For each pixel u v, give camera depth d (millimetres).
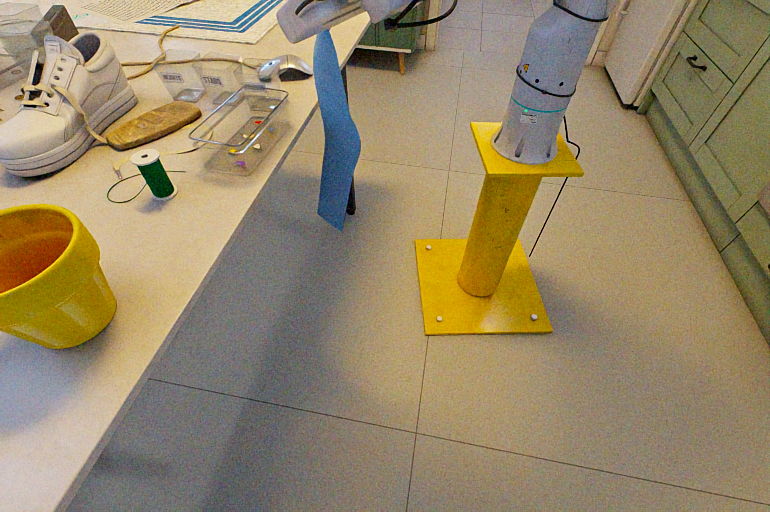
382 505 895
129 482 915
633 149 1930
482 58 2660
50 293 272
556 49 696
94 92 531
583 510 897
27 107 476
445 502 902
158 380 1084
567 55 700
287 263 1382
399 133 1985
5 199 456
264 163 515
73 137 501
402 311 1255
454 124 2057
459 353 1159
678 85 1821
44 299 270
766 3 1358
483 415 1037
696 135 1626
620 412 1051
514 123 834
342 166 685
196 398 1052
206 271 389
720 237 1462
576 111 2181
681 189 1720
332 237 1474
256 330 1197
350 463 953
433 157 1847
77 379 312
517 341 1190
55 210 308
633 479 942
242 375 1098
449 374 1113
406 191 1670
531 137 830
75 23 838
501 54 2714
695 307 1290
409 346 1171
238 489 910
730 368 1144
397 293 1303
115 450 961
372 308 1260
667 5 1850
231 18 882
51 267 267
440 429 1011
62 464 271
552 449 984
